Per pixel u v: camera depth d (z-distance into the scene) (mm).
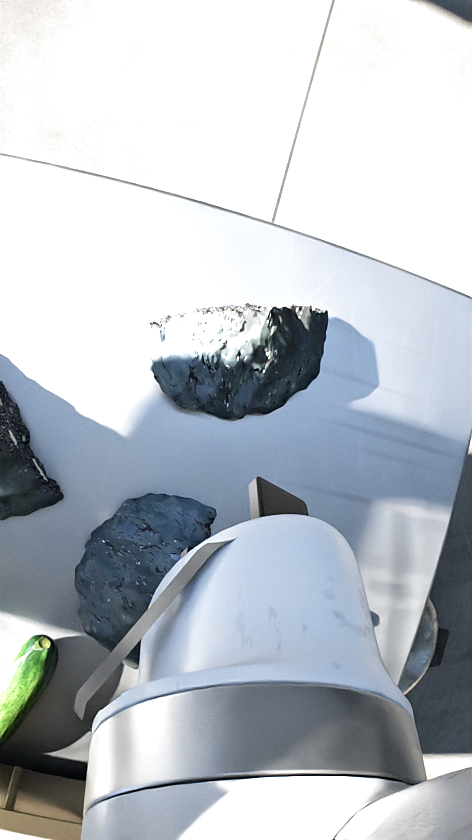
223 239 341
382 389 361
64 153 1143
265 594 129
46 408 324
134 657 313
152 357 315
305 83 1239
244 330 298
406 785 94
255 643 118
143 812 86
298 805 83
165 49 1177
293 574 133
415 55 1294
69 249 325
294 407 351
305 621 121
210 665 118
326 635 118
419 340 365
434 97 1303
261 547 141
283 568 134
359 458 359
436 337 368
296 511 179
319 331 332
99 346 329
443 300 368
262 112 1221
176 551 305
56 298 324
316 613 123
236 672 106
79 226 326
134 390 333
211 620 130
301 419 351
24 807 270
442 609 1318
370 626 131
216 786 87
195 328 306
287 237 349
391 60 1281
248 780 87
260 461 347
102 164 1159
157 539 304
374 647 124
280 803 83
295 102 1235
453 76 1315
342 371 356
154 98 1176
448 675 1328
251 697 101
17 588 322
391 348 362
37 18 1117
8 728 293
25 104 1122
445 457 370
